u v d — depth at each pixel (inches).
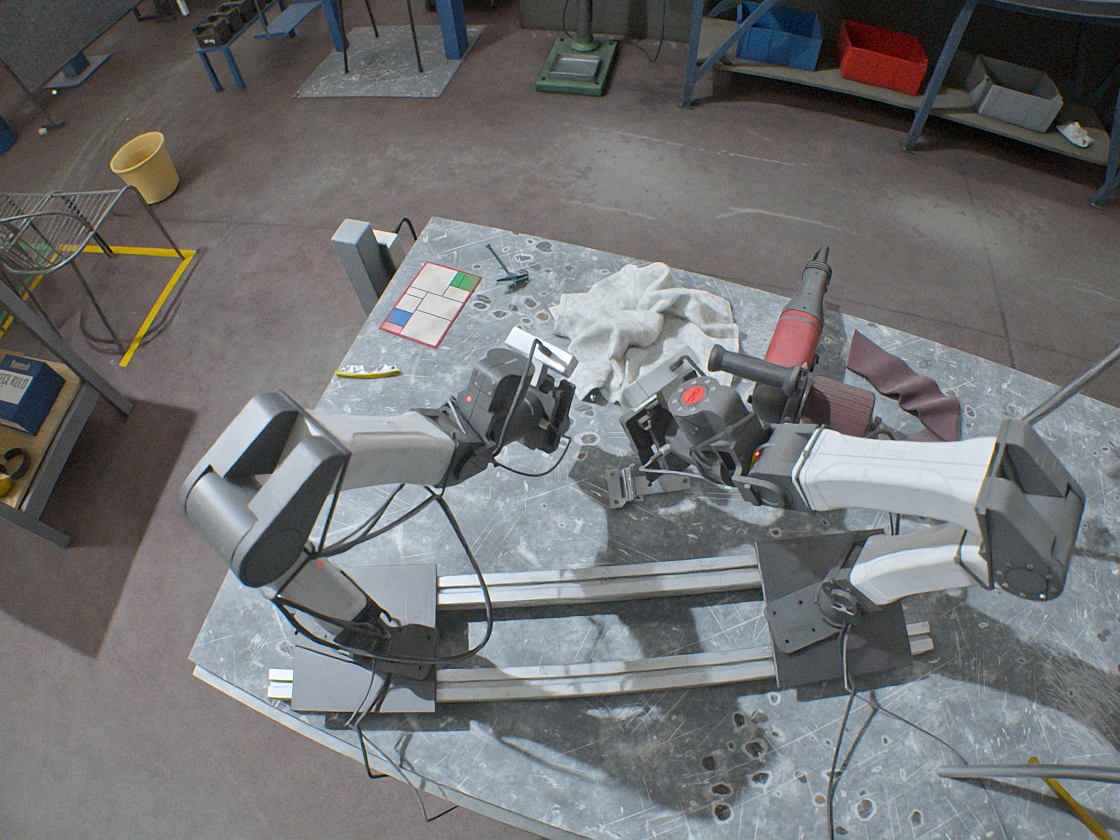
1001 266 83.88
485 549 34.15
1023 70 89.05
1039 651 29.25
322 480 16.99
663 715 29.58
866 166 94.90
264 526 16.03
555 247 44.62
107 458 73.96
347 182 96.83
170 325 84.36
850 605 25.54
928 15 93.47
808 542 31.58
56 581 65.66
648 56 111.62
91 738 56.55
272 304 84.79
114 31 146.22
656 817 27.19
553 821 27.33
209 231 93.79
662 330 40.41
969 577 19.08
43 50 112.44
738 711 29.43
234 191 98.41
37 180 109.39
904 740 27.92
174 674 60.44
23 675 59.79
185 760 55.91
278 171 100.00
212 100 115.69
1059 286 81.96
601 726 29.47
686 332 40.11
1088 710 27.31
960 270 83.43
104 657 61.16
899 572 22.05
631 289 41.99
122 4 128.29
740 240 86.63
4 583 65.51
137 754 55.96
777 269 83.81
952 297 80.91
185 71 125.05
